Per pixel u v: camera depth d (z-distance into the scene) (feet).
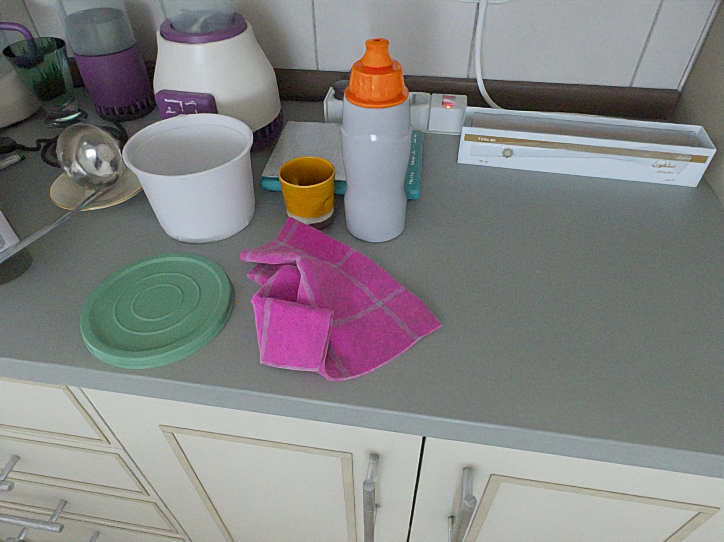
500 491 1.670
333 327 1.527
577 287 1.711
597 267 1.783
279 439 1.665
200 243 1.899
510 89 2.603
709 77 2.256
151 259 1.780
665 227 1.944
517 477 1.583
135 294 1.665
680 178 2.126
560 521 1.758
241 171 1.800
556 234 1.920
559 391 1.412
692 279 1.733
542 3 2.360
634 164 2.127
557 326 1.586
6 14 2.823
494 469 1.570
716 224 1.954
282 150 2.232
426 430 1.406
